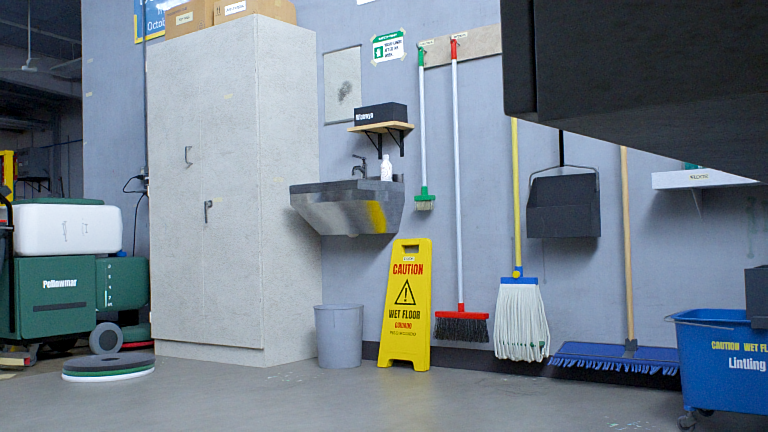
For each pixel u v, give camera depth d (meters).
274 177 3.729
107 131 5.271
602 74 0.296
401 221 3.664
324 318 3.540
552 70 0.310
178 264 4.016
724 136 0.378
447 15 3.512
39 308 3.814
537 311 3.118
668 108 0.288
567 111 0.305
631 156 2.964
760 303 2.098
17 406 2.883
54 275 3.890
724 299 2.745
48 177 17.341
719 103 0.280
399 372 3.395
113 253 4.407
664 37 0.282
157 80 4.153
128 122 5.113
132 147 5.080
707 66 0.272
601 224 3.037
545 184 3.147
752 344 2.091
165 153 4.100
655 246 2.902
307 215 3.621
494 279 3.339
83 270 4.024
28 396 3.075
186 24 4.126
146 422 2.561
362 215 3.427
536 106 0.323
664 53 0.281
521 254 3.258
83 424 2.557
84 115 5.460
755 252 2.683
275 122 3.752
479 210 3.392
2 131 17.982
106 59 5.290
